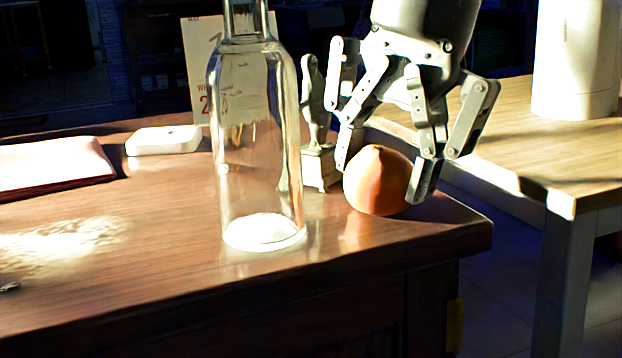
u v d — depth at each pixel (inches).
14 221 19.60
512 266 77.04
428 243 16.80
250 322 16.49
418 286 18.33
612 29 26.09
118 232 18.26
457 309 18.90
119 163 24.93
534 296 70.10
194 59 24.79
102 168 23.82
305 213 18.79
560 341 20.71
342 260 15.93
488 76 94.59
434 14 15.31
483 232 17.44
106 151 26.75
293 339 17.20
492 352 60.78
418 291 18.39
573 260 19.71
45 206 20.72
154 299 14.41
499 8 89.85
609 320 64.78
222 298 14.87
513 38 97.24
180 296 14.54
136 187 22.01
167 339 15.69
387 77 17.30
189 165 24.11
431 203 18.94
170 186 21.89
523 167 21.90
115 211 19.89
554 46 26.94
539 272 43.55
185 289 14.75
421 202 19.07
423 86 16.36
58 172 23.49
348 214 18.51
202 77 24.69
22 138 32.99
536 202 20.63
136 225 18.68
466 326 65.27
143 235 17.94
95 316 13.89
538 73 28.20
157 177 22.94
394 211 17.85
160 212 19.58
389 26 15.88
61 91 215.77
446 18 15.38
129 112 176.18
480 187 23.43
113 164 24.85
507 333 63.65
